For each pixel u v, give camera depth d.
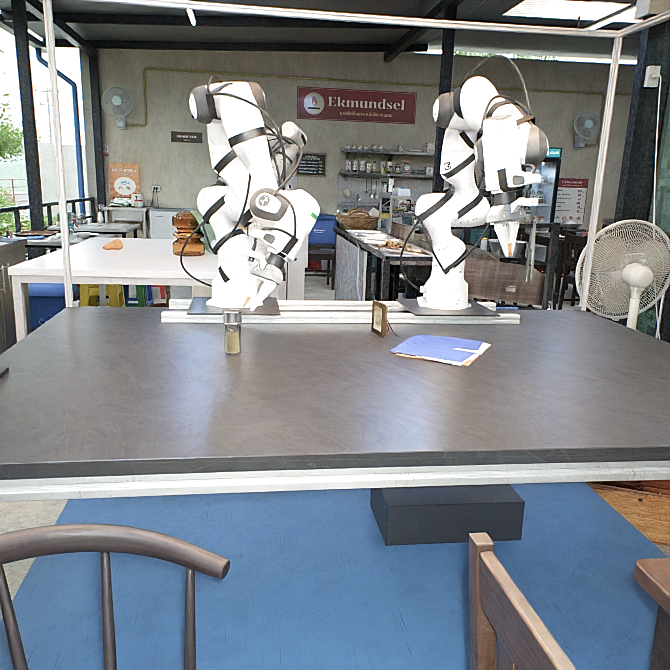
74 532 1.022
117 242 4.042
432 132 10.011
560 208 10.565
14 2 6.136
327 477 1.145
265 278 1.703
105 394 1.373
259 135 1.768
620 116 10.345
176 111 9.457
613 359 1.803
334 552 1.967
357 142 9.896
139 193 9.650
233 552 1.950
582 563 1.963
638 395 1.494
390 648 1.576
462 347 1.840
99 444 1.120
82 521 2.098
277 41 9.221
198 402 1.343
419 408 1.353
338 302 2.344
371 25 8.016
